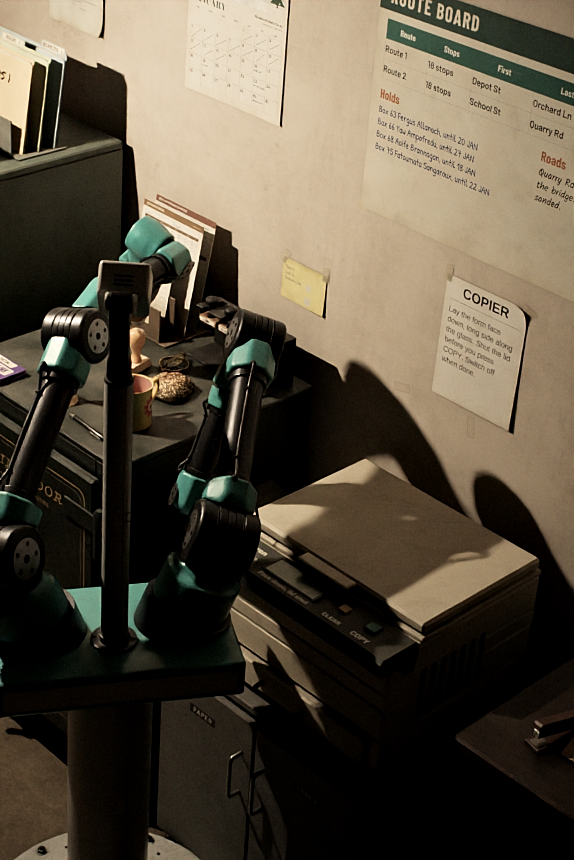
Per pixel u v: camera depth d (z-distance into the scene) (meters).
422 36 3.338
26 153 3.986
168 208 4.049
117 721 3.260
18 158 3.956
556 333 3.332
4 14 4.359
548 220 3.252
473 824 3.259
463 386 3.559
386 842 3.442
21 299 4.093
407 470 3.781
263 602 3.418
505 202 3.316
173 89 3.956
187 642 3.218
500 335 3.440
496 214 3.343
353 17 3.461
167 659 3.184
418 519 3.537
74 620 3.191
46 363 3.220
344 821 3.349
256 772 3.487
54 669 3.138
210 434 3.511
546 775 3.097
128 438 2.974
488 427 3.552
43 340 3.266
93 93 4.188
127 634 3.210
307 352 3.904
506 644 3.483
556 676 3.351
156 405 3.744
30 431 3.174
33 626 3.131
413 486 3.648
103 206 4.155
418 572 3.370
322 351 3.864
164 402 3.758
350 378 3.823
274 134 3.750
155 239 3.535
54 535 3.735
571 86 3.112
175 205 4.030
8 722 4.239
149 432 3.641
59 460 3.623
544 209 3.250
